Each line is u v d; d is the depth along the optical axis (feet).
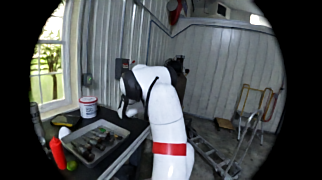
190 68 11.208
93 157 1.863
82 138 2.277
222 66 10.096
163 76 1.295
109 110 3.867
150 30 6.737
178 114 1.059
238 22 8.852
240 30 8.978
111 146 2.278
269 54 8.384
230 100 10.346
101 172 1.680
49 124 2.545
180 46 11.177
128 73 1.199
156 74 1.266
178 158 1.017
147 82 1.193
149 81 1.205
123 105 2.030
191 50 10.809
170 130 1.023
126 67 5.137
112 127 2.835
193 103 11.717
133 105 2.373
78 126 2.742
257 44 8.658
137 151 3.304
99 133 2.430
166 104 1.016
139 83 1.164
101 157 1.863
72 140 2.218
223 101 10.596
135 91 1.154
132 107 2.350
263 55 8.614
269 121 9.221
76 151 1.966
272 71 8.484
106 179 1.802
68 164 1.509
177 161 1.006
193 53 10.843
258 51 8.720
